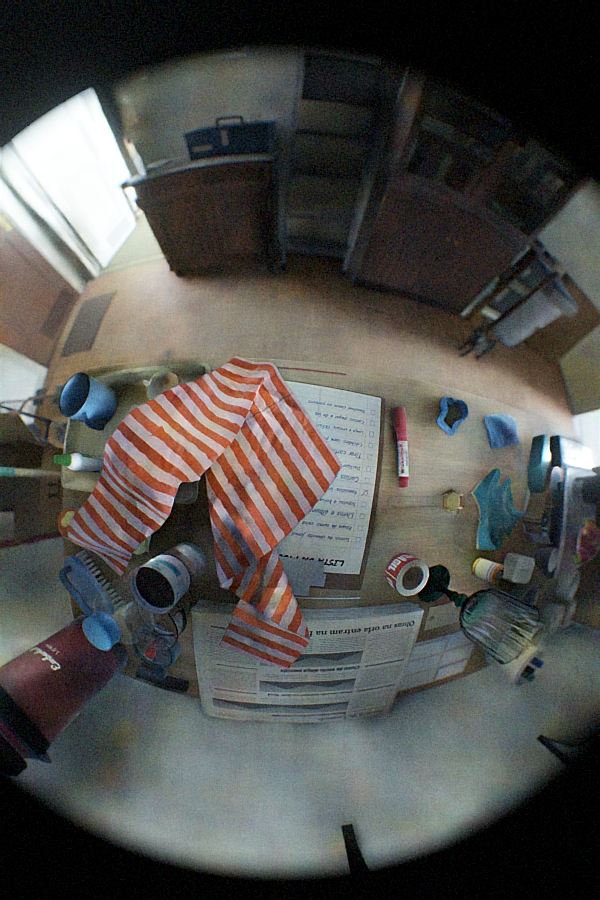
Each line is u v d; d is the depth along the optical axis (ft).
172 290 3.903
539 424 1.180
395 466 1.118
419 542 1.078
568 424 3.837
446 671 0.961
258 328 3.795
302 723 0.884
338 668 0.872
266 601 0.934
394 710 0.905
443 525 1.089
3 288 1.600
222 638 0.882
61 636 0.673
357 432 1.114
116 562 1.025
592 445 3.824
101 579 1.011
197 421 1.002
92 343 3.739
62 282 3.139
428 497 1.090
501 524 0.997
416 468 1.119
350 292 3.942
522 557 0.952
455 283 3.091
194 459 0.917
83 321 3.818
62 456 0.767
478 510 1.100
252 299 3.873
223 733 0.746
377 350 3.793
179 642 0.993
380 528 1.084
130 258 4.079
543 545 1.075
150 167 1.340
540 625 0.849
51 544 2.777
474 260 2.347
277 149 1.414
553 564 0.904
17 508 1.115
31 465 1.348
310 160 1.720
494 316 3.482
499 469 1.060
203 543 1.062
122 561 1.025
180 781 0.332
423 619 1.027
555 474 0.964
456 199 1.359
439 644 0.992
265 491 1.068
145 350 3.731
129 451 0.812
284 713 0.827
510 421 1.084
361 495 1.082
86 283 3.939
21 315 2.379
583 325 2.278
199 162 1.341
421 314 3.942
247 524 1.042
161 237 2.708
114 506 0.920
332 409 1.125
